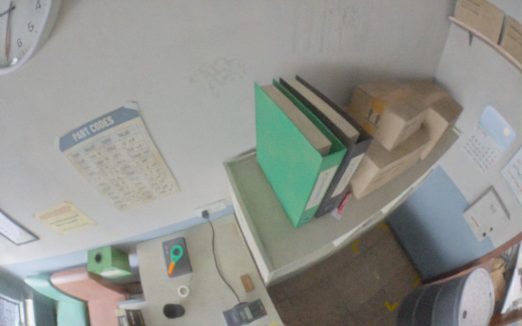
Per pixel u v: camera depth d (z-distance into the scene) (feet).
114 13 0.760
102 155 1.467
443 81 2.731
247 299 2.365
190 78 1.402
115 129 1.374
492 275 2.687
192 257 2.792
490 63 1.350
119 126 1.376
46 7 0.346
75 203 1.650
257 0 1.113
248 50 1.420
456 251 2.982
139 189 2.002
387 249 5.361
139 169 1.805
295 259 1.532
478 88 1.884
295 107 1.284
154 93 1.350
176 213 2.676
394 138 1.488
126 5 0.766
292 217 1.674
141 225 2.541
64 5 0.481
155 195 2.195
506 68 0.993
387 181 1.978
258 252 1.603
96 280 2.596
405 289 4.247
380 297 4.287
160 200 2.316
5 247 1.100
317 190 1.219
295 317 4.267
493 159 1.870
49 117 0.926
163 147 1.770
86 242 2.252
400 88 1.738
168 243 2.815
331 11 1.346
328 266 5.262
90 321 2.635
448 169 3.230
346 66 1.925
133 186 1.927
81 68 0.883
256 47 1.424
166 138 1.713
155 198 2.234
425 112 1.548
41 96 0.776
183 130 1.738
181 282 2.496
